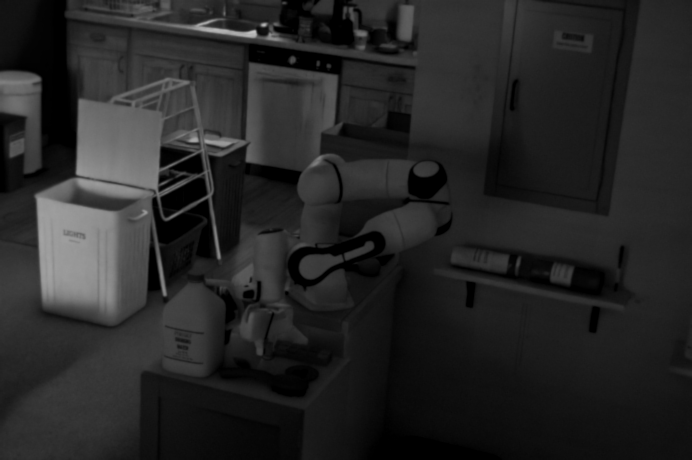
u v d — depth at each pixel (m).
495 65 3.406
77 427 4.462
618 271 3.409
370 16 7.697
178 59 7.592
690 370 3.247
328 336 3.323
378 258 3.692
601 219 3.422
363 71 7.167
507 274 3.478
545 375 3.622
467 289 3.576
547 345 3.592
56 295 5.391
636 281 3.437
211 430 3.069
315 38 7.465
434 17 3.430
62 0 7.968
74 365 4.952
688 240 3.350
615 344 3.514
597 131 3.346
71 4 7.794
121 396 4.721
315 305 3.314
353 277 3.564
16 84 7.144
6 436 4.362
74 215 5.218
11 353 5.017
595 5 3.255
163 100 7.717
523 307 3.585
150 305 5.606
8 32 7.471
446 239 3.612
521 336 3.614
